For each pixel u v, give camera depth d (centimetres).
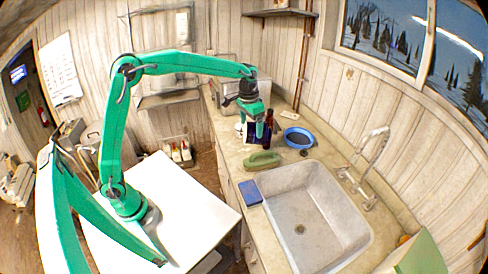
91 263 85.0
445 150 26.9
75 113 129.3
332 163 79.0
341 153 84.9
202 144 215.4
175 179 70.6
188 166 192.0
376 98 58.0
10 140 77.1
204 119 194.2
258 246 48.7
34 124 136.8
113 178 35.9
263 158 75.7
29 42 49.6
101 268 33.4
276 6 91.2
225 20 133.6
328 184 73.0
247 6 129.3
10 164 74.8
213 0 117.9
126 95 29.4
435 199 30.0
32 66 109.3
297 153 85.3
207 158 208.9
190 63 35.0
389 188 53.9
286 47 117.7
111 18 94.3
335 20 72.8
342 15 67.9
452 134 23.3
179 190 66.1
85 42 94.9
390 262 27.0
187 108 179.1
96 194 58.7
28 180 104.0
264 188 80.2
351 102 73.2
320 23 76.6
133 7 97.2
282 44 121.9
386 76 49.0
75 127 103.9
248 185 65.3
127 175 70.2
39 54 66.4
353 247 53.1
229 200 120.5
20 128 89.9
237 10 129.9
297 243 65.7
